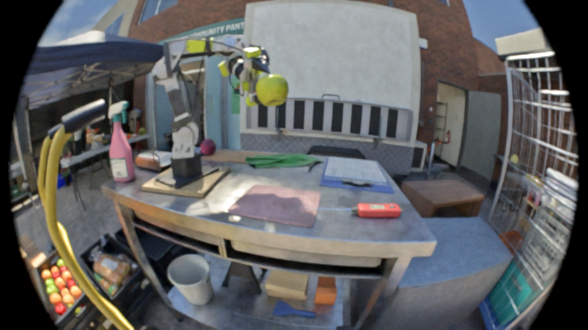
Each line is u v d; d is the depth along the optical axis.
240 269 0.880
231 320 0.689
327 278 0.974
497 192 0.716
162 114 3.949
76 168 2.550
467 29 2.326
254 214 0.394
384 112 1.846
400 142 2.030
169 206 0.396
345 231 0.353
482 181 2.751
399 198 0.488
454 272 0.483
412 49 1.660
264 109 2.051
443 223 0.815
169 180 0.482
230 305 0.775
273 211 0.410
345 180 0.567
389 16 1.578
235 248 0.494
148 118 4.631
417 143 2.390
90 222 1.302
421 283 0.483
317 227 0.365
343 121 1.954
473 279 0.445
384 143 2.065
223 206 0.423
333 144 2.173
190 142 0.495
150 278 0.609
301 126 2.043
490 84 2.325
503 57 0.946
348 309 0.777
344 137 2.133
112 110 0.425
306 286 0.864
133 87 4.288
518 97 1.412
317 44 1.859
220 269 1.008
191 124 0.491
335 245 0.333
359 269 0.458
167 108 4.102
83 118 0.140
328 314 0.756
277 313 0.756
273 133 2.256
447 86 4.147
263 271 1.029
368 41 1.746
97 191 2.025
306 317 0.743
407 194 1.945
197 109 5.076
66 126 0.107
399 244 0.312
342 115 1.936
